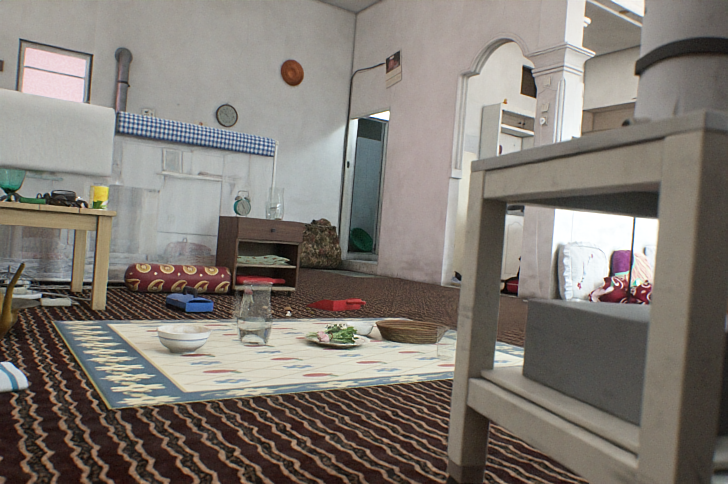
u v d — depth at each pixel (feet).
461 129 18.755
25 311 7.344
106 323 6.945
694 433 1.460
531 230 15.824
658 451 1.500
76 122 10.294
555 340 2.266
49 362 4.889
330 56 23.510
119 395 4.113
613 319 1.973
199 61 20.576
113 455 3.058
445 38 19.305
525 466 3.374
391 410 4.297
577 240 15.776
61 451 3.053
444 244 18.720
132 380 4.533
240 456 3.189
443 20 19.447
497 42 17.548
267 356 5.819
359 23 23.864
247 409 4.044
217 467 3.015
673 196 1.516
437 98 19.456
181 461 3.054
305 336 6.766
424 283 18.938
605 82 26.364
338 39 23.678
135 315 7.739
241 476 2.929
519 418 2.121
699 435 1.465
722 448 1.677
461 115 18.726
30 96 9.976
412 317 9.876
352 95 23.965
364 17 23.574
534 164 2.150
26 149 9.893
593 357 2.053
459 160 18.820
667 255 1.521
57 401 3.875
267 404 4.200
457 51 18.771
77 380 4.417
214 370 5.069
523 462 3.436
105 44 18.845
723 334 1.479
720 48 2.001
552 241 15.226
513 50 24.635
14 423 3.401
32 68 17.857
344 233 24.248
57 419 3.531
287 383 4.824
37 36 17.763
